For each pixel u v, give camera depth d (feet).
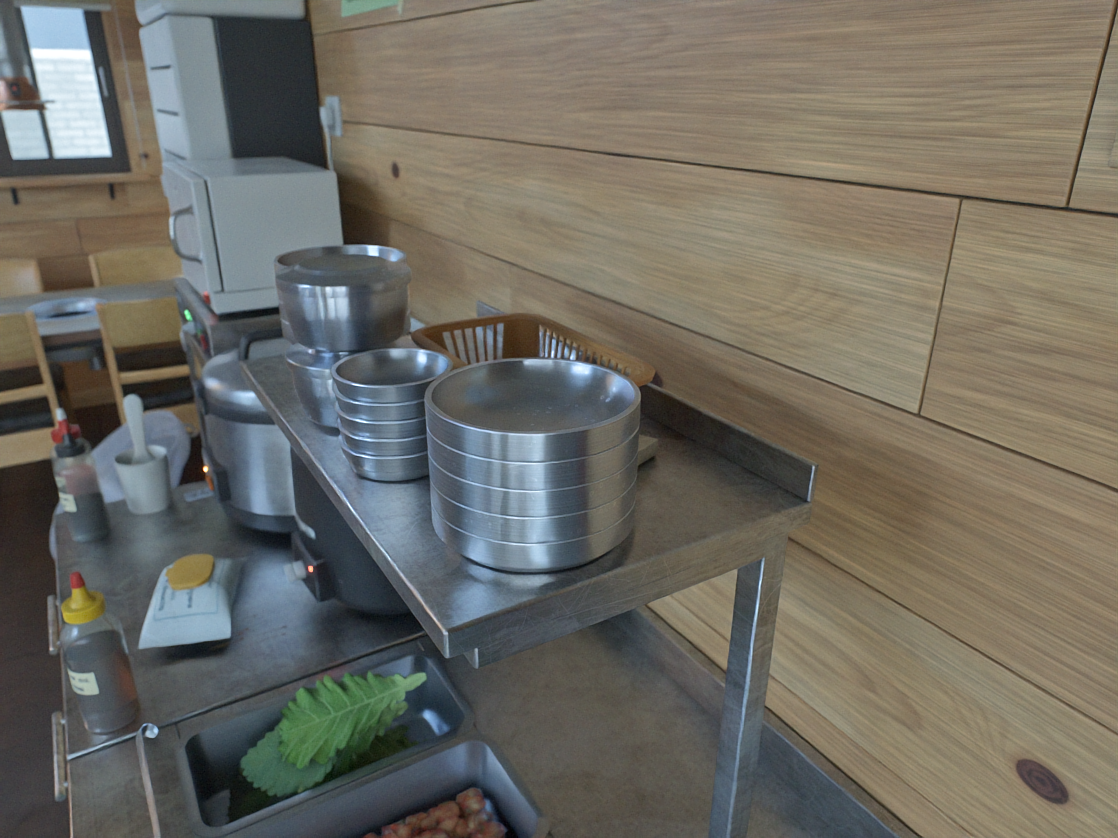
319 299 2.059
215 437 4.327
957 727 2.291
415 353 2.088
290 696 3.278
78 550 4.314
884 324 2.232
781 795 2.854
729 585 3.057
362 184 5.760
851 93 2.176
